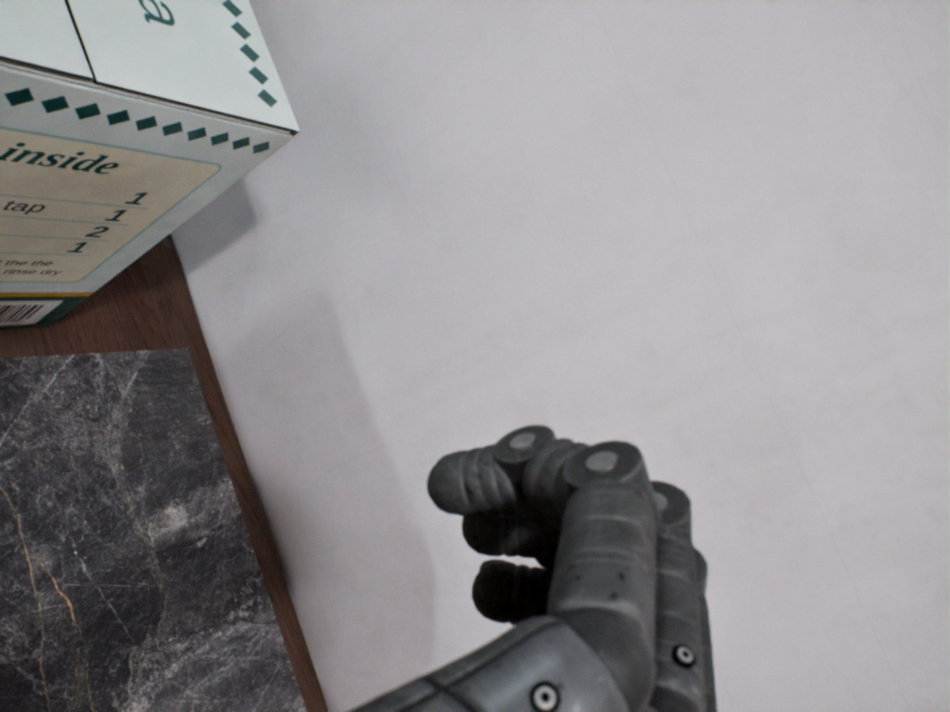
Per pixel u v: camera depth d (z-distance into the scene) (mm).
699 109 526
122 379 671
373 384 682
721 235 524
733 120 515
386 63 654
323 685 734
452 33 620
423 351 653
